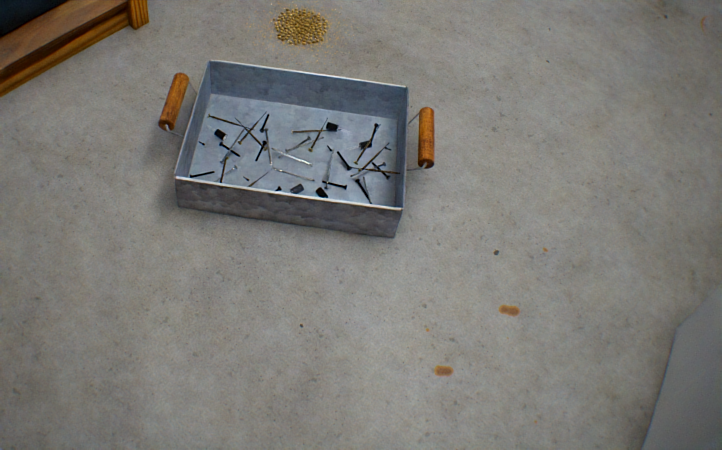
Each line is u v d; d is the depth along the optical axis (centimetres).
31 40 123.9
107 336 96.2
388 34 143.5
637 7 160.0
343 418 91.3
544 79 139.0
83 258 104.2
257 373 94.9
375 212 106.6
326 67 135.7
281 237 110.2
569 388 95.4
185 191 108.3
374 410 92.4
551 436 90.0
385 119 128.1
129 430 87.1
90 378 91.4
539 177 122.1
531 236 113.6
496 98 134.1
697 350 86.9
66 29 126.5
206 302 101.6
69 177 113.9
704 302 93.9
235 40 138.7
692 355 88.0
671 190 122.2
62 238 106.1
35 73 127.5
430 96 132.9
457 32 145.9
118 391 90.7
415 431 90.5
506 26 148.9
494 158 124.2
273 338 98.7
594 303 105.5
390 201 116.3
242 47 137.5
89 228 107.9
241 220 111.6
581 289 107.2
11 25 123.6
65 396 89.0
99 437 85.7
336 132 125.2
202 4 145.2
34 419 85.8
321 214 108.6
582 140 128.8
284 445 88.0
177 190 108.4
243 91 127.5
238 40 138.7
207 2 145.7
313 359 97.0
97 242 106.4
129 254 105.6
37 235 105.9
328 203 106.2
